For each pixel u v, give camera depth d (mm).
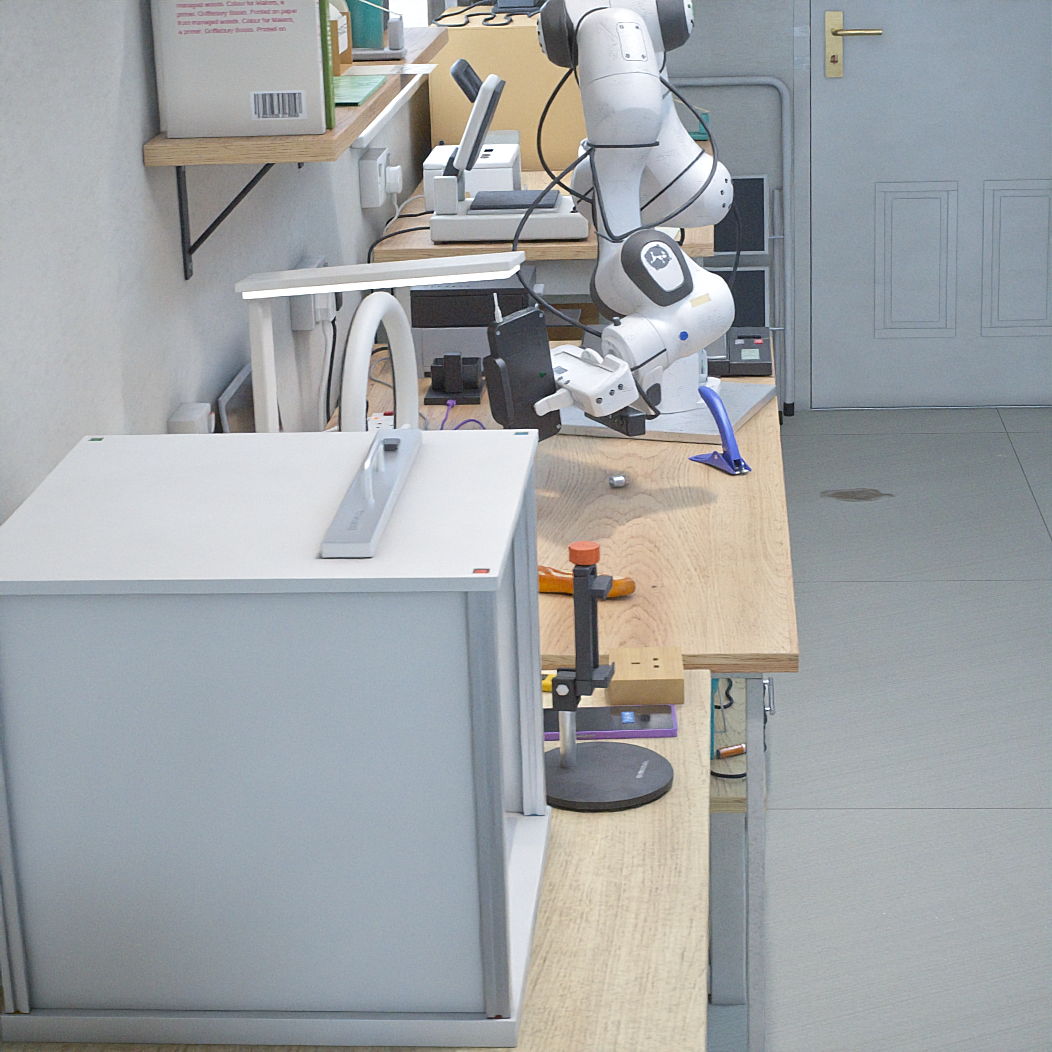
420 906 1938
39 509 2046
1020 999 3512
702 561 3115
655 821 2362
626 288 3296
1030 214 6477
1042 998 3512
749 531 3228
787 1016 3491
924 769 4318
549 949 2115
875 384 6651
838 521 5720
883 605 5150
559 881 2243
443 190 4351
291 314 3703
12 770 1930
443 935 1944
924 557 5445
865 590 5246
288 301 3685
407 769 1903
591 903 2197
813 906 3822
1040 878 3885
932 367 6624
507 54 5037
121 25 2675
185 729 1907
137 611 1881
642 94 3317
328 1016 1965
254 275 2827
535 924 2153
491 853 1915
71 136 2466
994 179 6460
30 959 1979
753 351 4081
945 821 4106
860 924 3757
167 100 2786
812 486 5999
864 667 4807
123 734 1913
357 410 2450
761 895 2922
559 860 2286
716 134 6481
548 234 4338
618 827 2351
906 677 4748
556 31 3424
